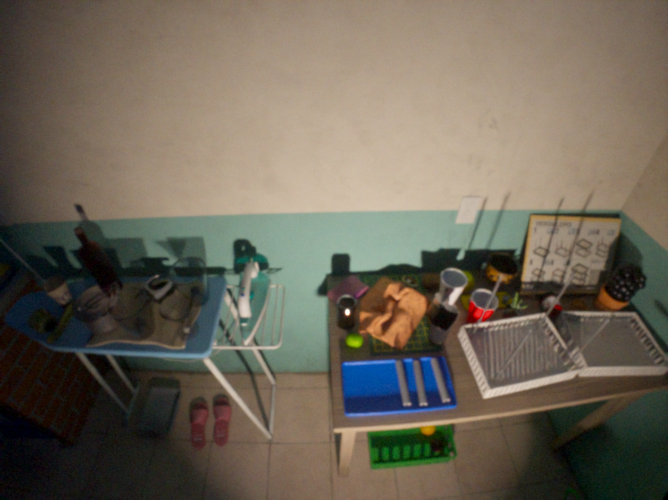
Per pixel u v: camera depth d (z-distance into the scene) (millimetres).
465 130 940
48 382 1316
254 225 1143
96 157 940
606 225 1135
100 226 1114
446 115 910
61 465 1353
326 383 1771
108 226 1116
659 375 915
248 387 1744
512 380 927
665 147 945
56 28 698
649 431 990
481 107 893
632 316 1065
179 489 1322
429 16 738
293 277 1316
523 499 1274
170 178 1007
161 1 687
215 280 1201
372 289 1237
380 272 1316
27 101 806
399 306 1146
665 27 731
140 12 697
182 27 730
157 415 1587
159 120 882
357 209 1115
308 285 1350
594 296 1191
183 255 1221
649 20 722
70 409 1433
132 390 1621
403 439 1522
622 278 1009
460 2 715
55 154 920
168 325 1040
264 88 846
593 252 1160
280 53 789
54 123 856
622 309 1134
